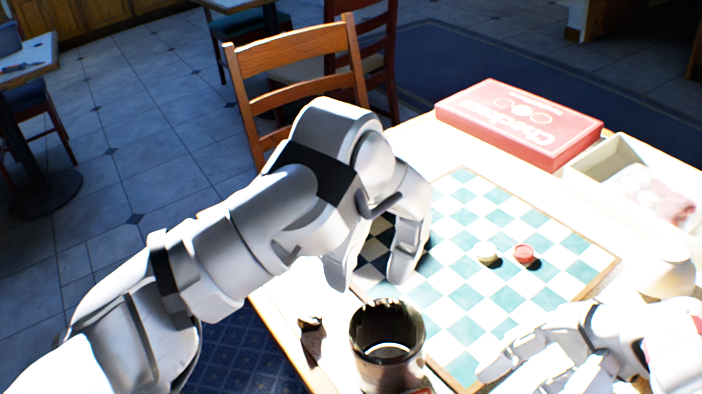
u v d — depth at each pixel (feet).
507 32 11.492
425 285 2.144
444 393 1.732
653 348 0.959
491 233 2.355
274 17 8.269
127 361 0.860
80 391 0.658
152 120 9.686
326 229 0.918
